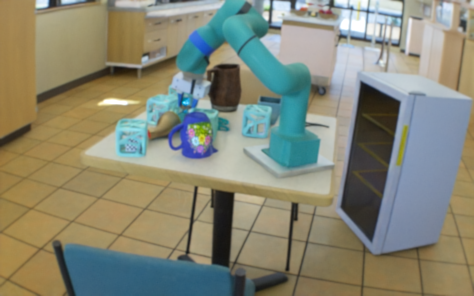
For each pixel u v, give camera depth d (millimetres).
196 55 1363
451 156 2119
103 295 794
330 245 2311
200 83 1491
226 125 1645
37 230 2182
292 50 5177
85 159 1293
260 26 1273
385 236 2194
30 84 3332
